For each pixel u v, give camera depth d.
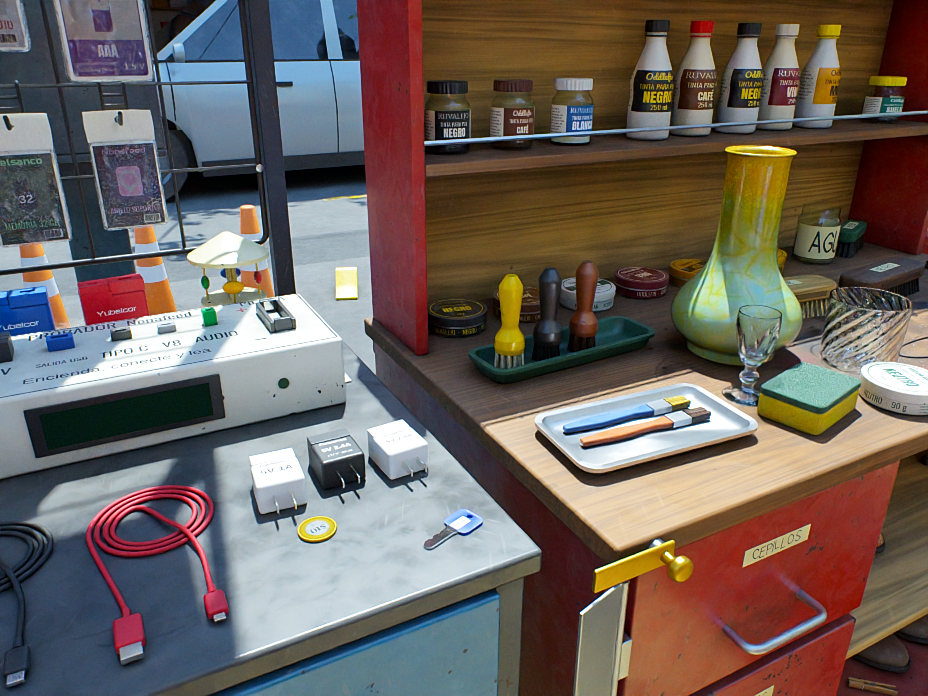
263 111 0.899
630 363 0.849
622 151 0.903
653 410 0.721
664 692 0.653
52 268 0.840
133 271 1.343
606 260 1.140
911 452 0.702
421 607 0.469
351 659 0.454
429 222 0.971
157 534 0.520
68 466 0.602
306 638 0.434
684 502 0.594
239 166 0.898
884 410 0.744
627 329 0.920
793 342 0.911
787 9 1.137
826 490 0.665
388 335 0.925
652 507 0.587
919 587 0.963
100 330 0.695
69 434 0.592
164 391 0.616
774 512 0.635
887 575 0.984
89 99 1.169
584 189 1.072
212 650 0.422
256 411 0.666
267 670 0.428
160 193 0.838
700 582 0.618
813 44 1.189
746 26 1.013
